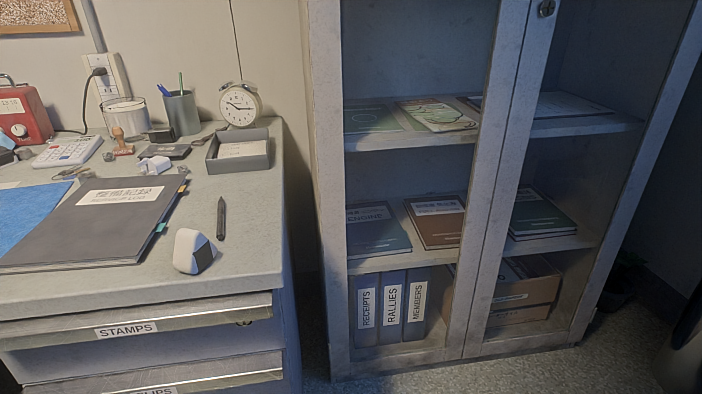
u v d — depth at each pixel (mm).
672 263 1305
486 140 802
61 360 544
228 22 979
